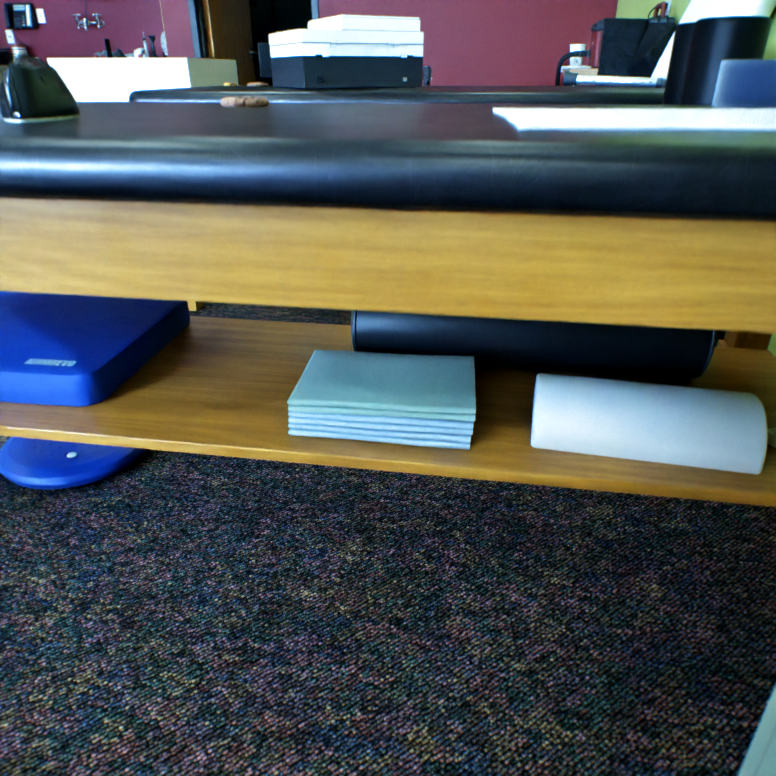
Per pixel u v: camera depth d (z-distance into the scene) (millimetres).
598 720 876
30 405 1013
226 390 1059
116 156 604
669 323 631
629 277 616
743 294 606
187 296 705
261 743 847
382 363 1000
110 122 731
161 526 1250
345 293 672
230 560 1163
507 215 608
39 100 733
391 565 1151
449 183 562
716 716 881
